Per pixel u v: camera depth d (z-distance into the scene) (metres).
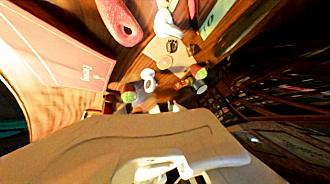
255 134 2.141
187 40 0.256
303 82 2.056
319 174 1.882
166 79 0.427
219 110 2.837
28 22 0.125
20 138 1.712
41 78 0.174
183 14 0.186
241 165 0.050
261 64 0.965
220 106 2.896
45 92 0.253
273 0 0.268
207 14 0.209
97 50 0.154
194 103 3.395
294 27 1.750
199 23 0.216
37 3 0.145
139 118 0.087
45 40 0.135
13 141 1.729
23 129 1.377
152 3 0.157
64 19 0.153
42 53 0.145
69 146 0.053
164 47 0.262
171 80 0.446
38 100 0.272
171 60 0.320
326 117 1.808
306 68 2.099
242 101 2.248
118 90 0.361
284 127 2.025
